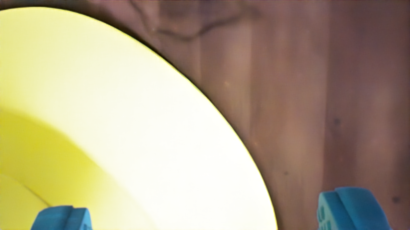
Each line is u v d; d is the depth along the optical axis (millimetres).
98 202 320
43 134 335
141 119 330
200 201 328
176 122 328
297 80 307
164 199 330
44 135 334
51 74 340
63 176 321
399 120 293
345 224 167
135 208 330
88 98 335
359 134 302
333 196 183
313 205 320
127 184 332
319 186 316
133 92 331
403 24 282
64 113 338
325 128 308
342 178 310
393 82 290
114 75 333
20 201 296
